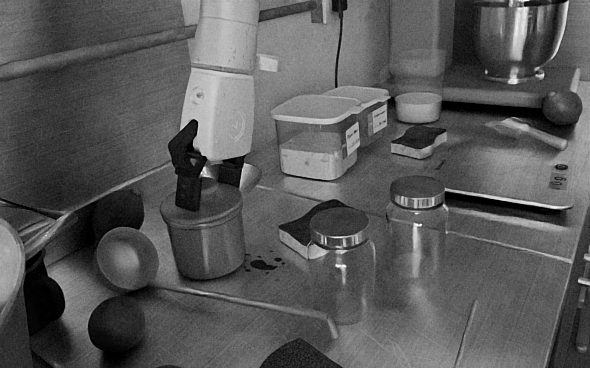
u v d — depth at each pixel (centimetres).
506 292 53.6
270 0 97.3
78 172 68.3
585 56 130.1
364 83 137.8
